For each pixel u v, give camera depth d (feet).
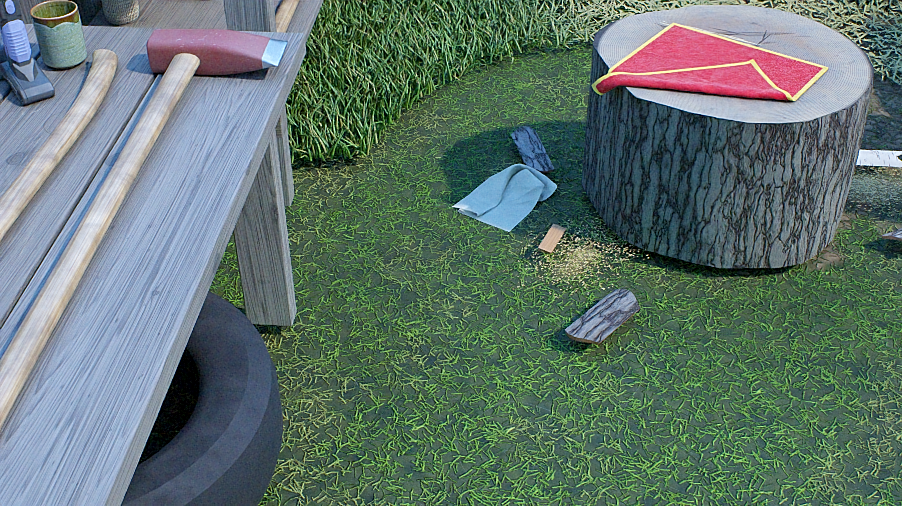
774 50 7.178
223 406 5.379
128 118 5.482
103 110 5.509
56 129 5.199
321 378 6.485
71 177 5.031
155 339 4.152
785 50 7.177
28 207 4.844
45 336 4.063
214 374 5.580
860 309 6.946
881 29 10.045
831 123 6.584
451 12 10.141
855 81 6.843
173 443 5.234
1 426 3.746
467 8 10.021
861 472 5.888
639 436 6.104
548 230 7.633
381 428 6.165
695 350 6.655
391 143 8.547
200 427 5.277
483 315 6.924
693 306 6.980
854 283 7.151
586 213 7.790
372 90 8.912
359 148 8.190
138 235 4.675
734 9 7.668
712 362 6.571
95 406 3.875
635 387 6.408
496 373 6.509
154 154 5.181
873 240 7.517
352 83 8.993
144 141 5.054
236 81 5.737
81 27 5.807
